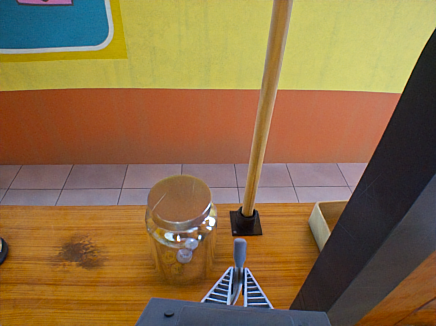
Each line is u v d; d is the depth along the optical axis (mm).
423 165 172
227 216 585
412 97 180
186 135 1971
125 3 1393
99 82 1679
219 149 2070
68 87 1689
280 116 1898
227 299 222
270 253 526
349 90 1785
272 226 571
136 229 556
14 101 1726
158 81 1692
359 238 250
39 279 472
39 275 477
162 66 1631
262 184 2022
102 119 1855
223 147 2059
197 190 408
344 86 1765
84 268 492
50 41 1492
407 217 193
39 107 1768
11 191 1893
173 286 476
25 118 1816
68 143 1975
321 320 171
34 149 1995
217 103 1809
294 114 1892
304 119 1924
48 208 585
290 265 510
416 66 175
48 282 469
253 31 1520
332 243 303
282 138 2027
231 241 542
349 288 270
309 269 505
